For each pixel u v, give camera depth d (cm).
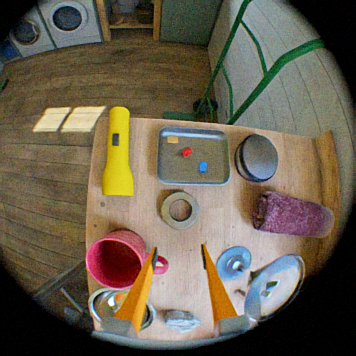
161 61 153.1
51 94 137.2
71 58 151.1
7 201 105.9
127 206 30.8
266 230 26.2
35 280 88.4
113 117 30.6
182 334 22.5
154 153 33.9
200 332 22.7
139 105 137.6
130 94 140.2
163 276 27.3
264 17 55.7
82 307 79.1
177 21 129.9
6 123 126.1
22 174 114.6
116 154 28.6
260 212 28.4
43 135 125.5
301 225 24.7
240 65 92.2
